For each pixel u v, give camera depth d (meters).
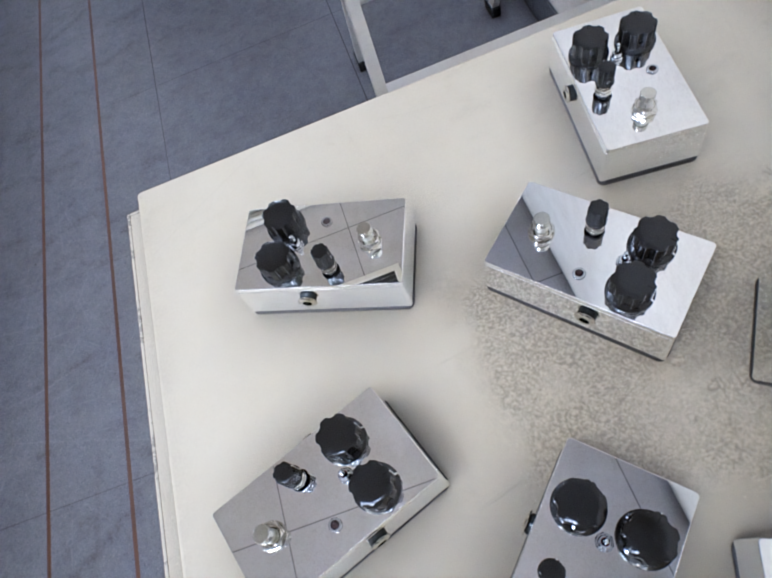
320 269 0.398
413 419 0.380
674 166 0.417
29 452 1.310
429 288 0.418
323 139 0.502
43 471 1.282
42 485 1.268
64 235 1.577
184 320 0.452
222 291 0.456
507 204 0.434
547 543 0.297
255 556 0.326
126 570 1.147
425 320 0.408
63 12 2.044
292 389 0.407
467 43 1.557
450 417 0.375
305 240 0.412
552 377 0.371
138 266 0.505
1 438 1.343
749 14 0.460
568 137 0.447
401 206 0.407
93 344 1.400
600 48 0.409
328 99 1.581
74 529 1.208
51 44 1.976
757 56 0.442
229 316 0.445
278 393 0.408
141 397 1.308
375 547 0.325
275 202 0.412
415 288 0.420
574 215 0.374
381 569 0.345
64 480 1.261
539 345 0.382
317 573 0.315
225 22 1.822
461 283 0.414
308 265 0.403
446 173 0.458
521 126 0.462
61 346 1.419
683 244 0.350
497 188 0.442
